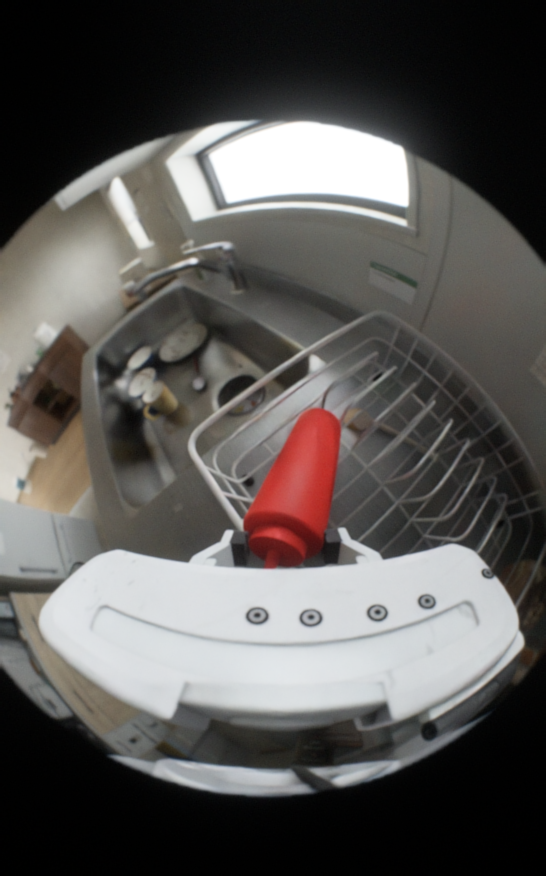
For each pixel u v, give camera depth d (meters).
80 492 1.447
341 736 0.070
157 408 0.561
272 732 0.135
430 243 0.102
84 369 0.546
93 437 0.400
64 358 1.265
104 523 0.320
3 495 1.493
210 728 0.582
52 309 0.958
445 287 0.141
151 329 0.678
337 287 0.308
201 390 0.612
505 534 0.178
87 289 1.127
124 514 0.317
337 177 0.111
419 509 0.218
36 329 0.944
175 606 0.061
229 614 0.059
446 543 0.210
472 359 0.182
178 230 0.469
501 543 0.176
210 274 0.531
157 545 0.288
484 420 0.209
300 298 0.403
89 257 0.834
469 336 0.162
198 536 0.282
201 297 0.544
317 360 0.340
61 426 1.713
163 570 0.079
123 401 0.600
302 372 0.410
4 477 1.432
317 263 0.288
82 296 1.145
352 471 0.272
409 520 0.219
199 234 0.426
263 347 0.477
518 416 0.145
